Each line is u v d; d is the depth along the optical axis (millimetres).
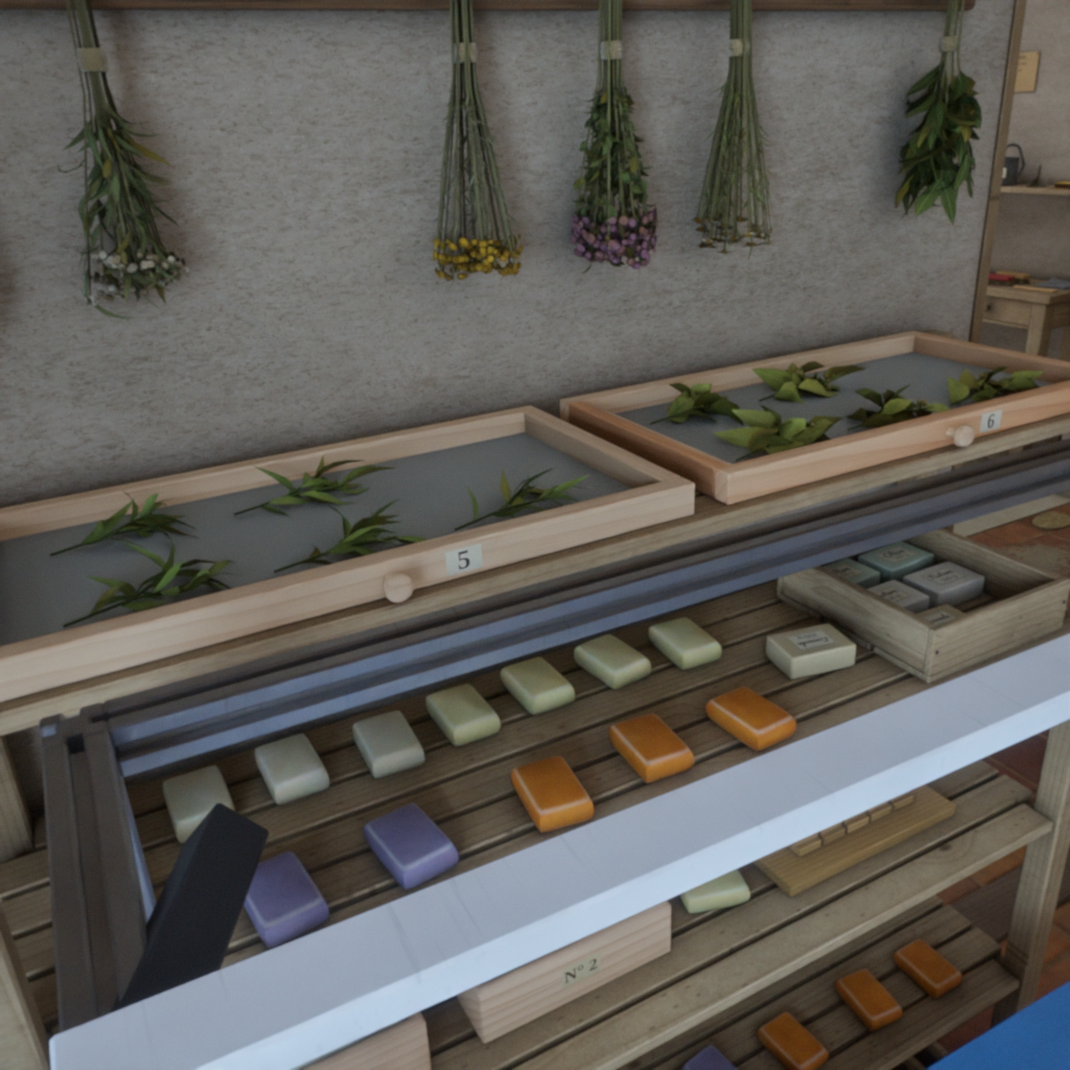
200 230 880
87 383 878
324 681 515
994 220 1369
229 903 368
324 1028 295
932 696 435
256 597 668
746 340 1230
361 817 947
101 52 745
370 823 899
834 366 1246
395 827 891
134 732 476
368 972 308
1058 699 430
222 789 955
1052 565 3809
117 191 769
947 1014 1398
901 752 399
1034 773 2648
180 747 490
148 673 636
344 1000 299
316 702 518
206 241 886
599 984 1109
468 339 1045
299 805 968
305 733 1082
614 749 1029
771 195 1172
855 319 1308
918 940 1491
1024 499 746
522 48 966
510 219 939
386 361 1008
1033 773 2649
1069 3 4348
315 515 858
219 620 661
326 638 689
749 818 366
